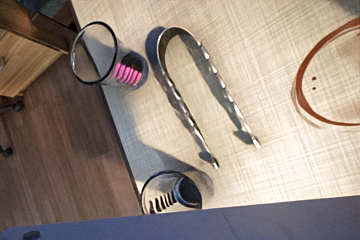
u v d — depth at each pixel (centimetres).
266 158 21.7
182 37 23.9
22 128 151.7
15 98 150.9
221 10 21.7
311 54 18.9
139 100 27.5
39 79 136.8
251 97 21.6
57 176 141.3
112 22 27.8
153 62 25.9
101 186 124.7
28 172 155.3
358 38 17.5
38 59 116.7
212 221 7.2
